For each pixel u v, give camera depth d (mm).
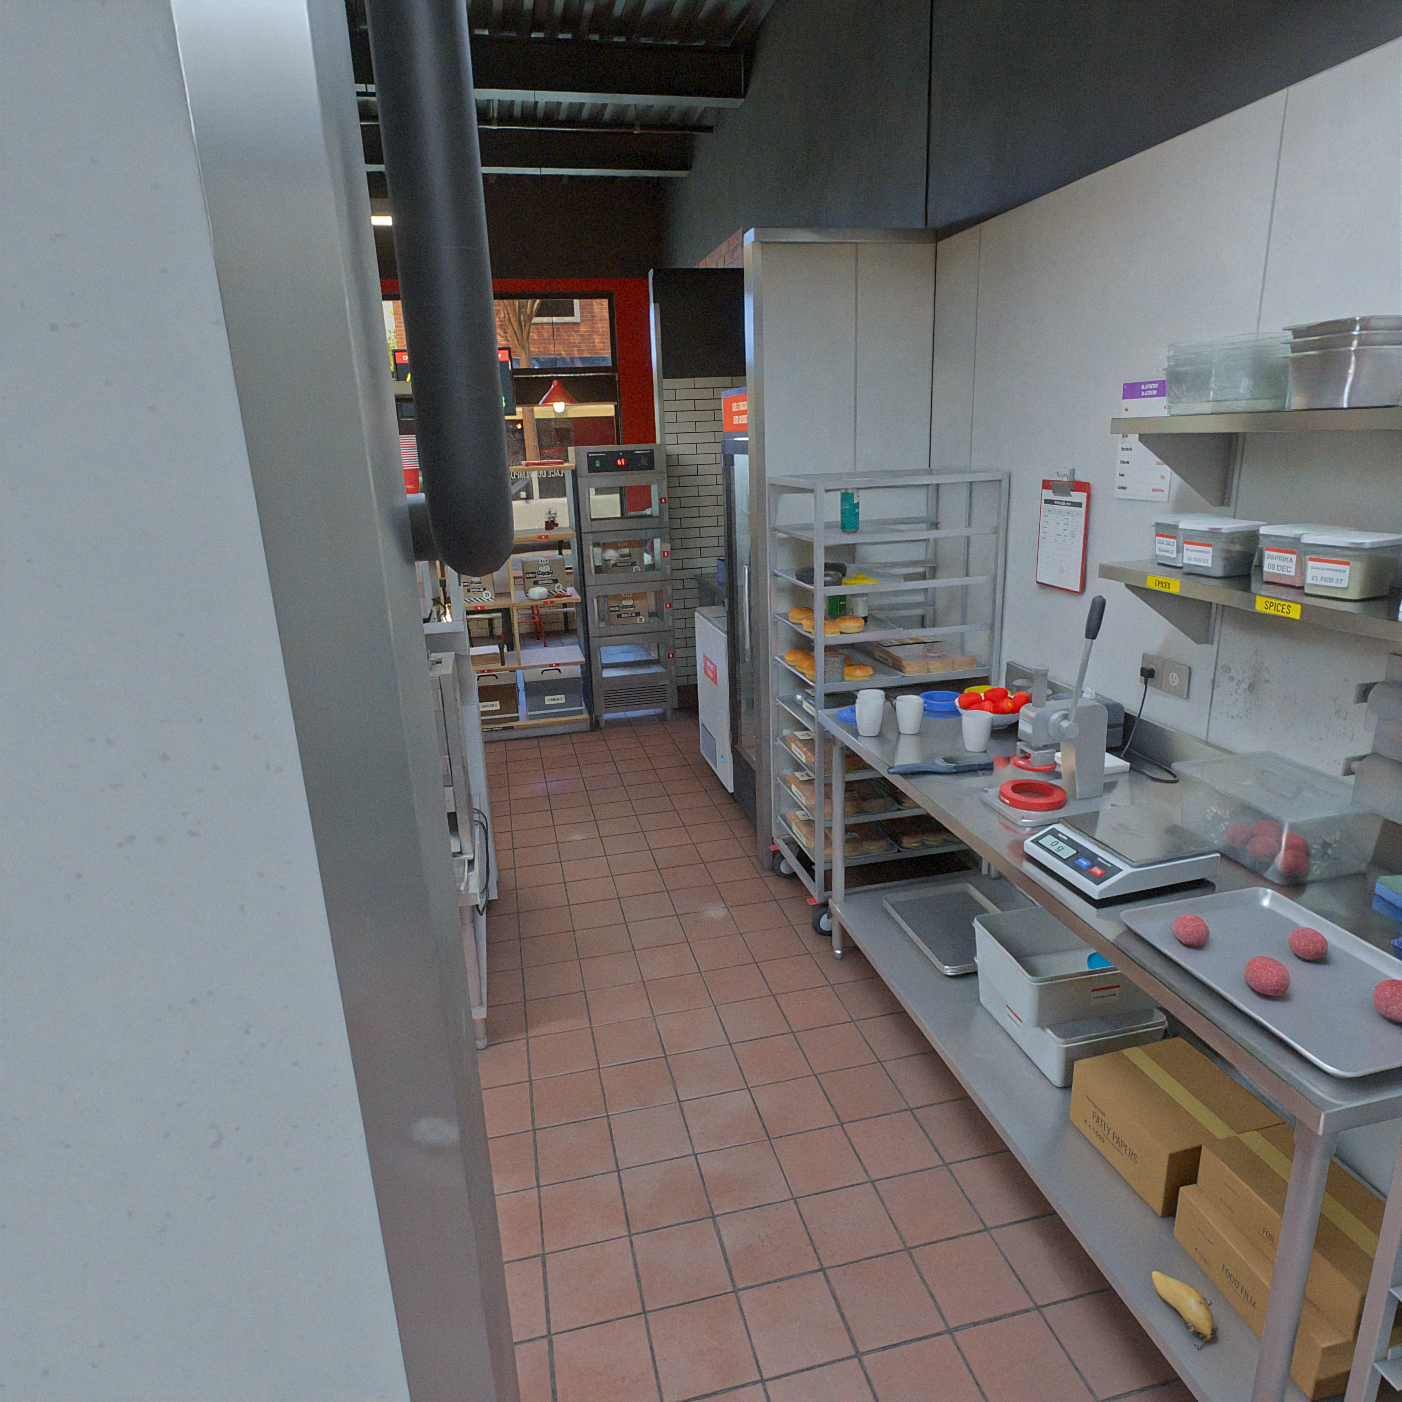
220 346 277
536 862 3981
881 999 2929
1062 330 2641
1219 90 2020
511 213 7748
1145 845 1769
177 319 272
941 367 3347
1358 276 1749
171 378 276
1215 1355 1559
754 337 3235
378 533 299
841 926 3121
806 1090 2539
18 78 249
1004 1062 2294
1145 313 2309
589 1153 2346
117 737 299
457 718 2659
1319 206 1814
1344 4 1722
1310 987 1433
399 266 330
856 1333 1851
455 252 324
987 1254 2016
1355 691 1745
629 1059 2695
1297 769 1997
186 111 259
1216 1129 1840
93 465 277
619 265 8048
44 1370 354
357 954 336
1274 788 2033
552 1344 1858
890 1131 2379
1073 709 2022
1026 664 2995
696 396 5633
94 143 257
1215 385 2113
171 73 256
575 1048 2753
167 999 326
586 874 3853
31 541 279
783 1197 2188
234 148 262
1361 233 1734
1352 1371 1269
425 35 304
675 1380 1774
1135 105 2272
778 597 3515
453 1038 373
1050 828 1908
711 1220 2132
